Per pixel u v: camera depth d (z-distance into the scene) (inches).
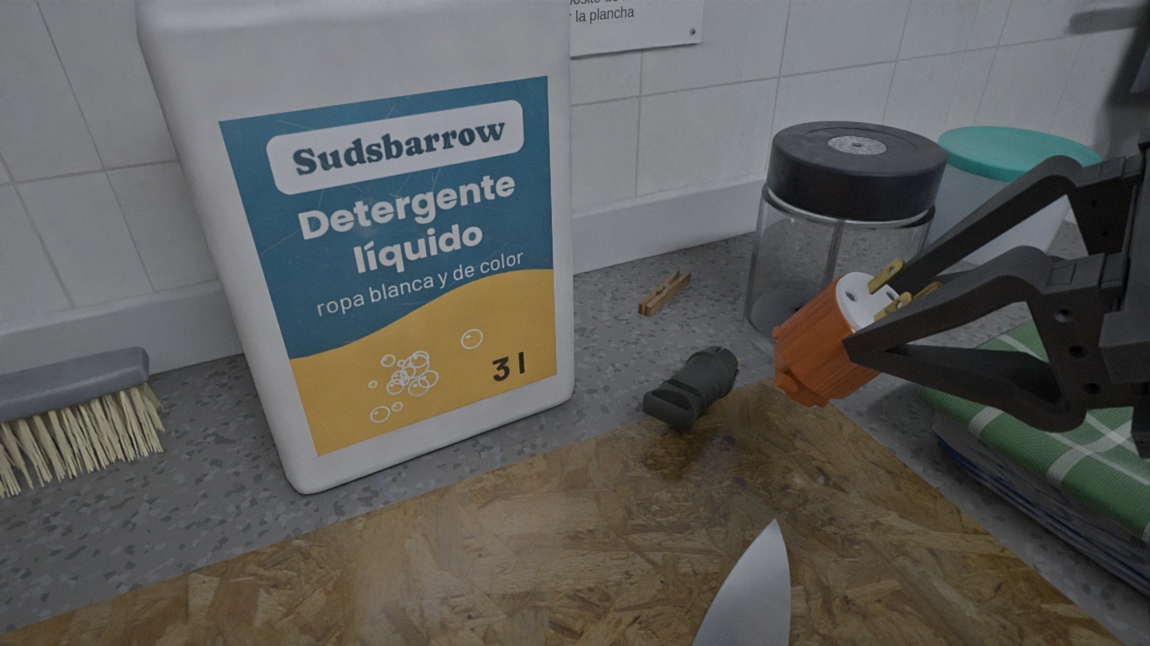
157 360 19.56
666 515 15.15
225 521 15.19
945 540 14.51
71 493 15.93
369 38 11.44
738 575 13.73
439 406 15.97
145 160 17.58
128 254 18.51
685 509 15.29
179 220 18.64
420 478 16.24
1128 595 13.44
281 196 11.94
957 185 31.47
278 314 12.94
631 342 20.96
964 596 13.38
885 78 27.26
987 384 8.31
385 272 13.63
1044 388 8.02
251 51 10.69
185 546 14.62
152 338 19.19
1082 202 9.12
